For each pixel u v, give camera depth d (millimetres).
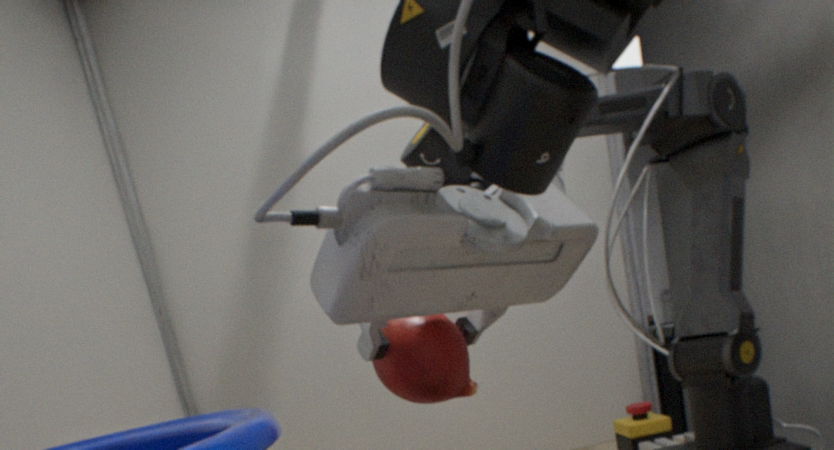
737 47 980
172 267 1047
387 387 422
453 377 404
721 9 1000
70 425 708
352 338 1053
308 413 1085
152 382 971
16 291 660
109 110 994
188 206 1024
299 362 1067
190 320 1064
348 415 1082
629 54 2814
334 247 313
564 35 282
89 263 845
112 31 975
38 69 821
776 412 1089
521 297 403
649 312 4883
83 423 737
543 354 1038
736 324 659
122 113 1000
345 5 947
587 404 1051
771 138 945
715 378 687
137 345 945
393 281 327
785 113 902
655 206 4713
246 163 1004
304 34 959
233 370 1078
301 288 1041
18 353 639
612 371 1037
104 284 877
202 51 973
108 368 833
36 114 789
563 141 286
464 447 1081
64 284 765
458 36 264
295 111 983
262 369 1074
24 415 626
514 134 283
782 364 1041
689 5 1087
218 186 1014
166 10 964
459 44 266
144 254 1026
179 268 1046
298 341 1060
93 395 776
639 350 1012
